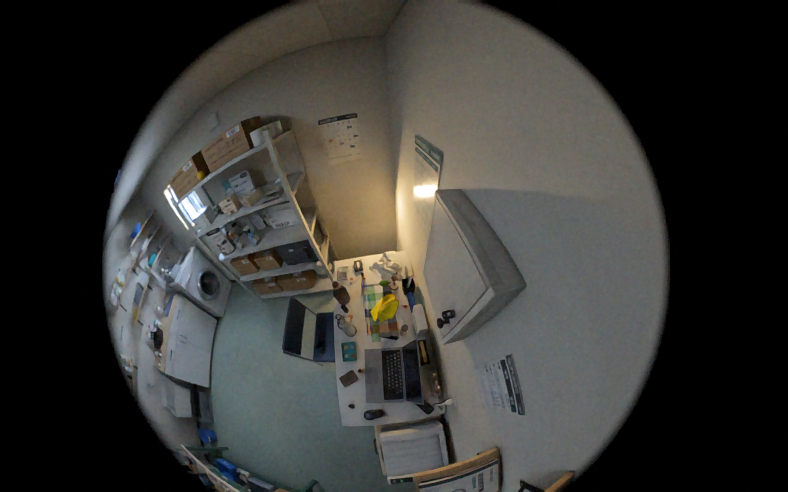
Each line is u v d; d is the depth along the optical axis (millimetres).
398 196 1400
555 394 133
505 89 129
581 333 115
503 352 304
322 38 310
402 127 790
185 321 1136
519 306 257
